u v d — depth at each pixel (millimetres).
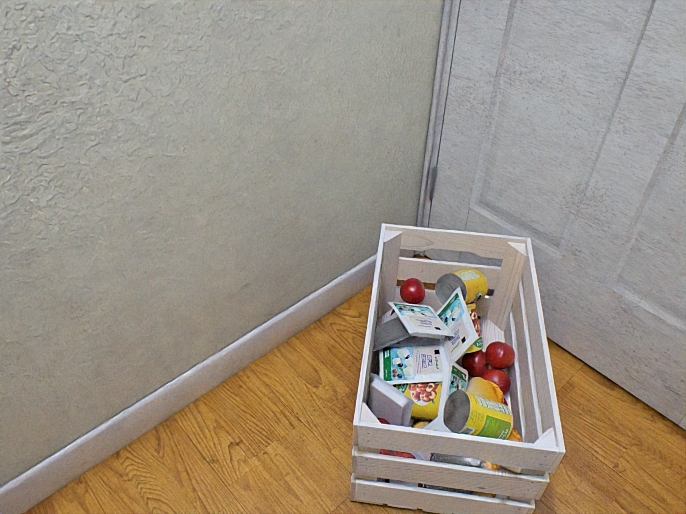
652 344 1129
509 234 1286
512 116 1142
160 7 744
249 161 989
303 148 1065
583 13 944
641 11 881
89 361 974
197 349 1155
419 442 880
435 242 1244
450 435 860
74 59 705
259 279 1176
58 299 868
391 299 1367
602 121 1009
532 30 1026
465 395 1009
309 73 979
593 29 943
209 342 1170
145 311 1003
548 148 1112
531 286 1117
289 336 1343
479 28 1102
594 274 1159
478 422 990
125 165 828
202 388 1214
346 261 1367
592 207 1092
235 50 855
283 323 1298
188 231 976
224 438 1151
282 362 1294
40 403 948
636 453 1134
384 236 1224
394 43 1087
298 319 1332
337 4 944
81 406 1016
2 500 986
